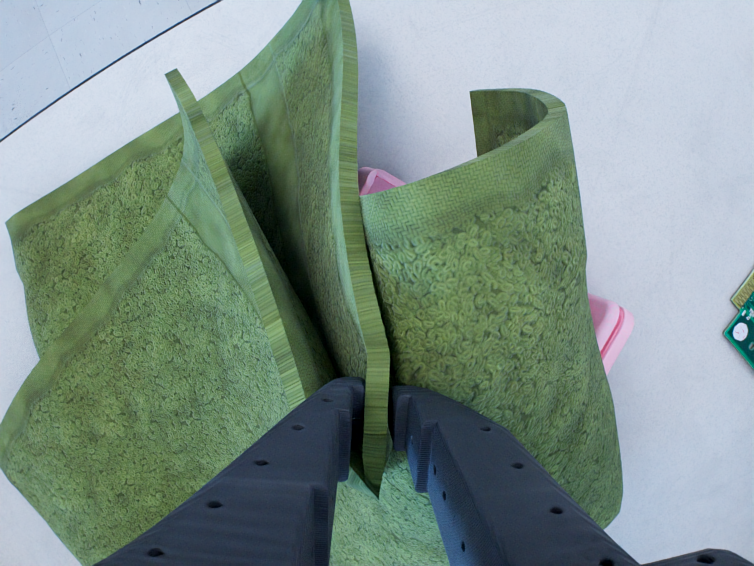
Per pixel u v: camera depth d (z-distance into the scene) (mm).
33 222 181
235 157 178
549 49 186
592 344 125
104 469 184
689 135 189
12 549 212
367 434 89
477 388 98
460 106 188
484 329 96
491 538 53
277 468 63
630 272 195
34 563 213
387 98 188
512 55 186
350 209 102
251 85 175
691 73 186
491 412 103
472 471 65
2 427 183
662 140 189
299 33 157
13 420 182
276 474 62
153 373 184
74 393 182
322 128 132
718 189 191
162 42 185
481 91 151
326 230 116
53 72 964
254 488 58
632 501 207
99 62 963
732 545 211
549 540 51
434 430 78
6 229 194
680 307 197
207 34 185
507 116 145
